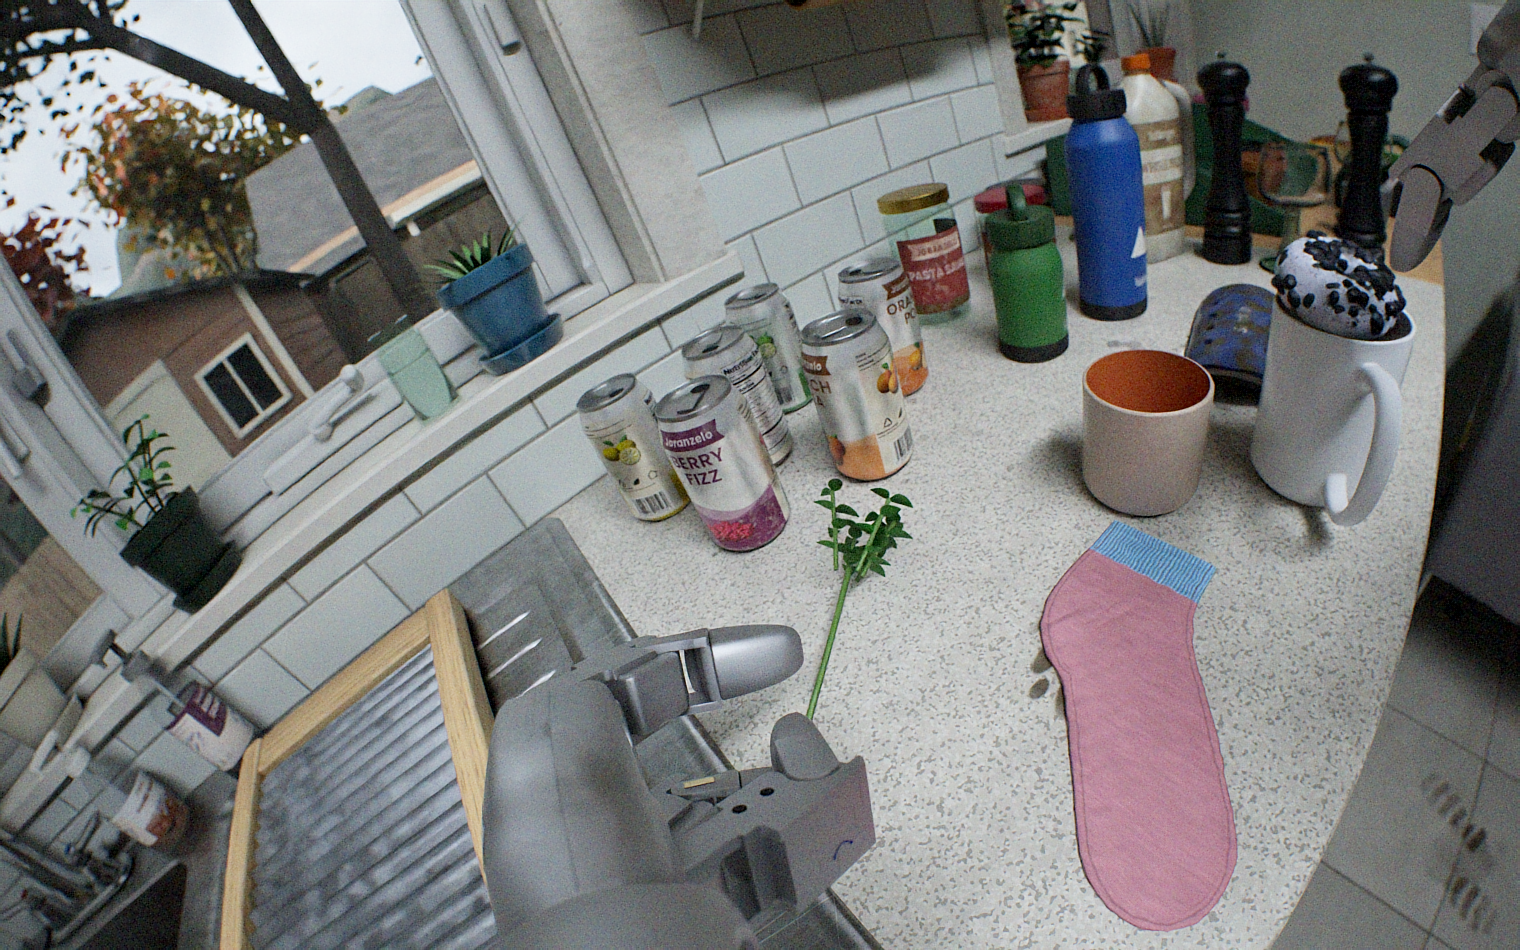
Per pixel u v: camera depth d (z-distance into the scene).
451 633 0.411
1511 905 0.343
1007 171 0.743
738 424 0.352
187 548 0.363
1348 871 0.580
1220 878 0.155
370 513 0.461
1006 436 0.412
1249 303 0.375
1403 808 0.588
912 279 0.563
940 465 0.413
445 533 0.512
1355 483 0.227
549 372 0.504
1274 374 0.243
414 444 0.456
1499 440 0.442
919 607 0.322
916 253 0.539
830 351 0.358
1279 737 0.183
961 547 0.345
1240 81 0.366
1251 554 0.255
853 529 0.358
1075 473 0.356
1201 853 0.165
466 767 0.298
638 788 0.106
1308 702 0.186
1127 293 0.462
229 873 0.274
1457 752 0.580
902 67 0.578
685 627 0.376
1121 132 0.371
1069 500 0.340
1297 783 0.165
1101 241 0.441
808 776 0.132
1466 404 0.813
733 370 0.419
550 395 0.523
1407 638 0.789
